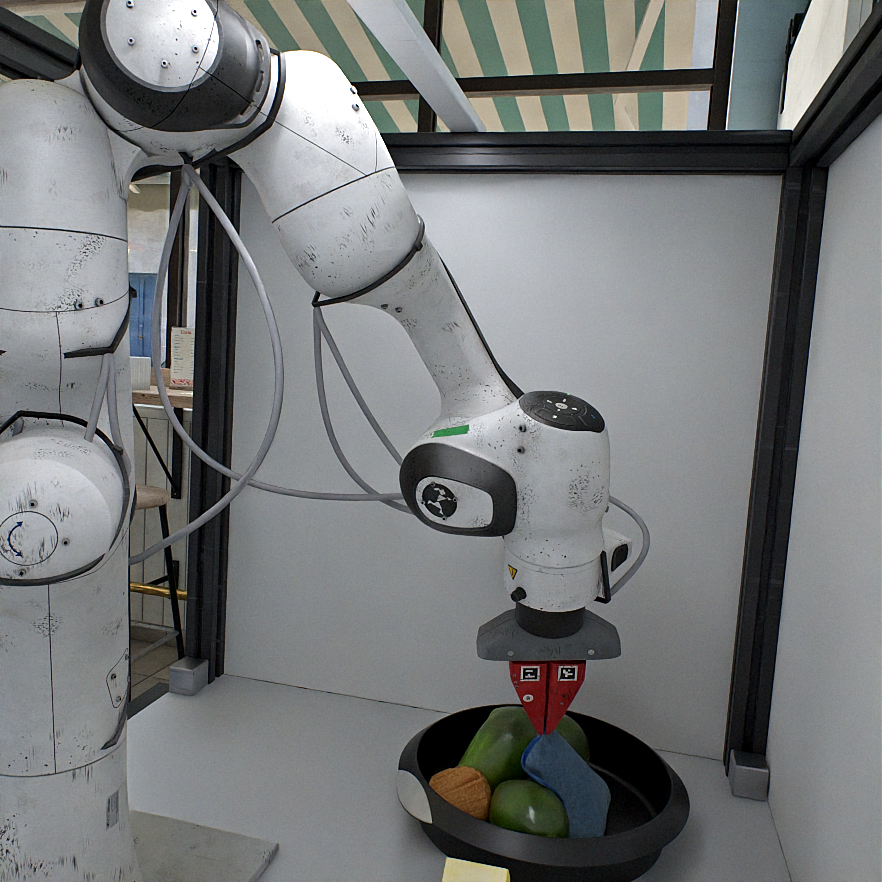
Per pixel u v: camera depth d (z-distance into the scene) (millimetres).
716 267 911
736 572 933
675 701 963
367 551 1046
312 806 808
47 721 564
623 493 958
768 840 798
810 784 700
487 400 733
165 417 3099
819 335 816
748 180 895
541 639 721
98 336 559
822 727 677
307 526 1065
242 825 769
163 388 650
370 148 601
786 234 853
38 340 536
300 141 580
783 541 880
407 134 947
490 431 647
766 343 895
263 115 571
